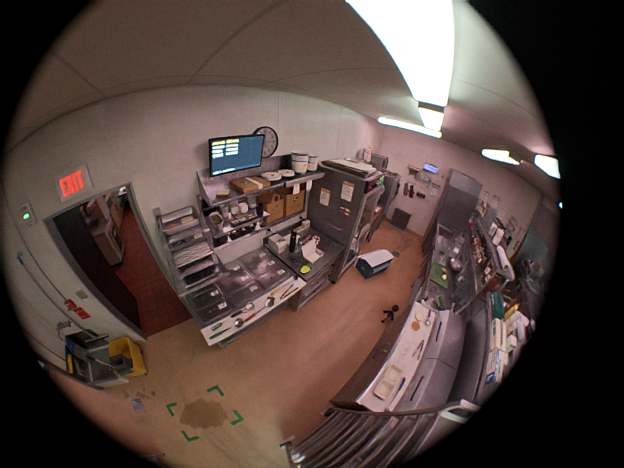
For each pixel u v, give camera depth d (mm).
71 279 636
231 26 300
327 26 291
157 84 709
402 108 1222
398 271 2686
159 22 175
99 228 2103
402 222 3815
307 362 1482
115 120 665
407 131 3075
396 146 3457
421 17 80
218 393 1055
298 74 864
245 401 1014
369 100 1316
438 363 522
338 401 786
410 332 961
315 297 2367
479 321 565
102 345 883
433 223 2697
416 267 2704
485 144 864
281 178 1690
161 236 1026
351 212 1887
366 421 364
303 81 1032
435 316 1013
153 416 499
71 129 432
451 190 2205
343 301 2268
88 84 271
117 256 2357
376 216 2808
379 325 1810
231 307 1351
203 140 1185
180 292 1038
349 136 2535
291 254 1987
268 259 1932
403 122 2192
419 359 701
